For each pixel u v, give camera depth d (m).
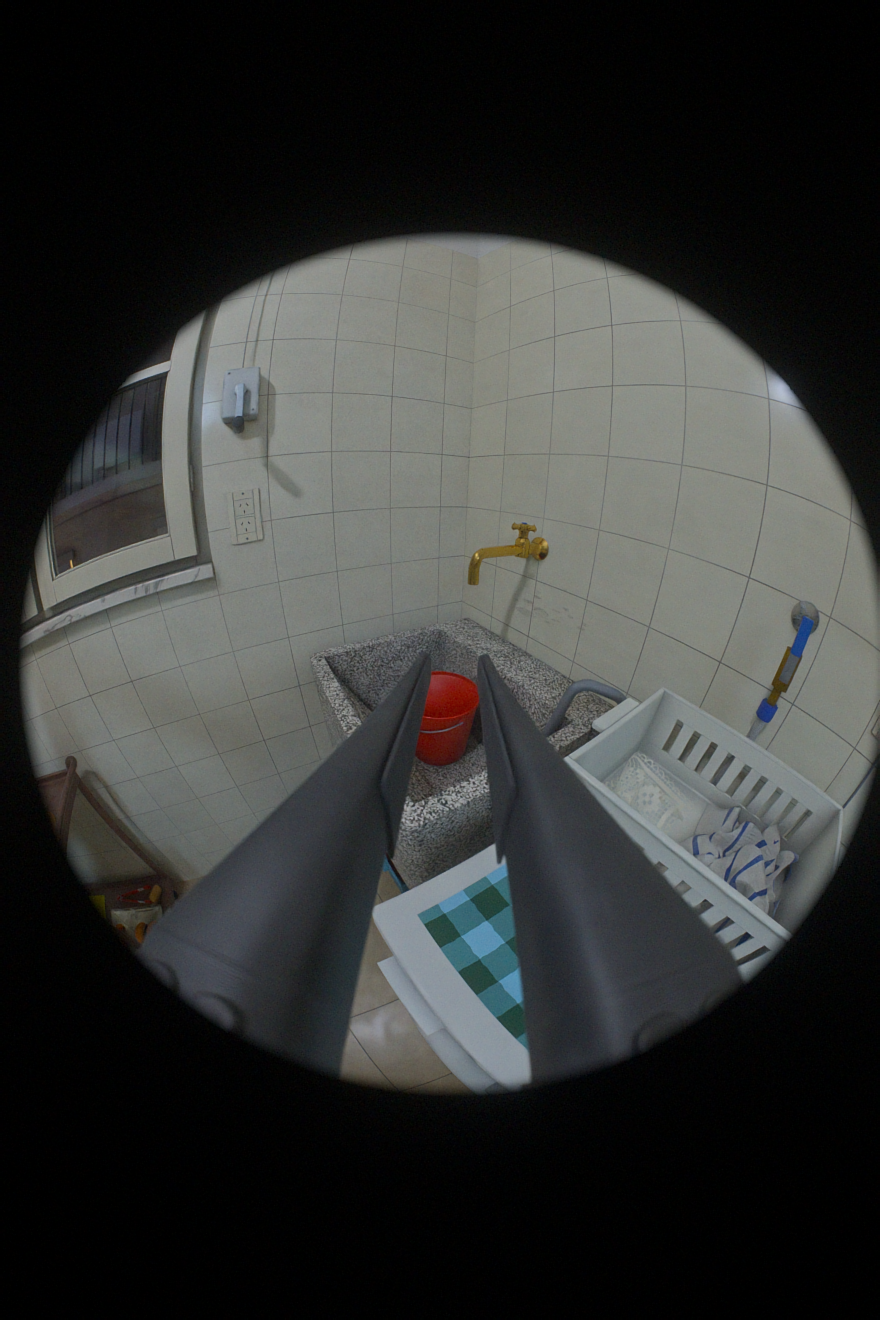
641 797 0.414
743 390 0.232
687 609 0.463
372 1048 0.471
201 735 0.724
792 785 0.280
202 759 0.749
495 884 0.334
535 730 0.062
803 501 0.236
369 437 0.649
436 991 0.218
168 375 0.297
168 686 0.622
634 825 0.274
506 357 0.572
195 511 0.518
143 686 0.577
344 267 0.334
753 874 0.237
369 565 0.813
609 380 0.415
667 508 0.438
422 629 0.931
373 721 0.063
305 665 0.834
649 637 0.541
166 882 0.704
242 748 0.817
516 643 0.871
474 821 0.483
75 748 0.467
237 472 0.526
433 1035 0.267
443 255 0.398
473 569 0.625
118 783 0.587
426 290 0.470
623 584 0.560
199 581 0.582
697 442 0.346
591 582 0.621
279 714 0.848
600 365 0.412
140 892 0.628
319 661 0.753
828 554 0.227
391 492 0.750
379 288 0.420
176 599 0.563
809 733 0.298
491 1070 0.132
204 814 0.812
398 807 0.056
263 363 0.421
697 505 0.391
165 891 0.685
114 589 0.460
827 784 0.261
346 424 0.604
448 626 0.957
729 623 0.402
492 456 0.739
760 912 0.143
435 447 0.748
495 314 0.524
